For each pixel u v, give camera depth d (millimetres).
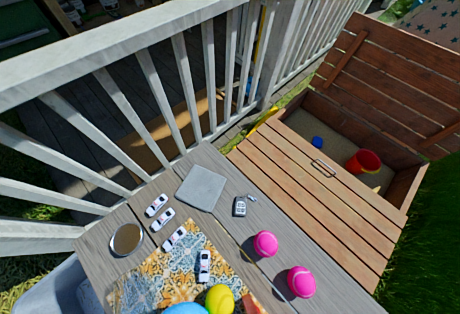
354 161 1069
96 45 381
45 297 726
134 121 608
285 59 1204
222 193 557
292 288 411
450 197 1064
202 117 1401
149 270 454
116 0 1648
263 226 515
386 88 978
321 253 487
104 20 1584
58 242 699
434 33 973
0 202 1038
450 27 931
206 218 520
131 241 464
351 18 931
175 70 1662
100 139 558
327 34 1457
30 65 343
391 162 1149
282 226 516
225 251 481
